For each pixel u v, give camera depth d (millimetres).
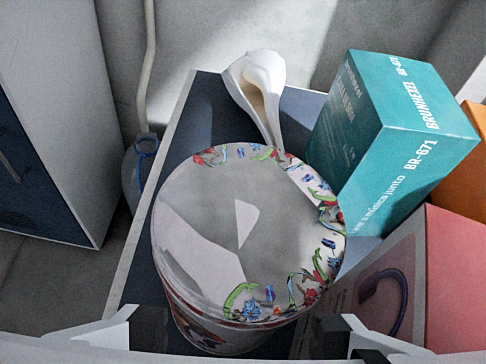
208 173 161
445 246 111
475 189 301
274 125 370
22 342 53
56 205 599
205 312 130
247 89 435
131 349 88
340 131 261
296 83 644
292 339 261
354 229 317
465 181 318
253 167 168
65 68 479
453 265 107
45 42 409
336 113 271
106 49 611
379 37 537
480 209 289
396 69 244
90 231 702
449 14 476
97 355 53
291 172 170
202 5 525
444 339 90
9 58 344
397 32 523
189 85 437
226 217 148
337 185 263
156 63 633
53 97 463
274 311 126
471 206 303
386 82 228
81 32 501
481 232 118
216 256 136
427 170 237
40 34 393
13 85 364
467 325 94
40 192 563
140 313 95
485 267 108
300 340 235
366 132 217
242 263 136
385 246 148
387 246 145
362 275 163
